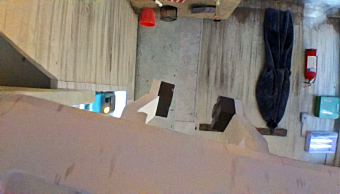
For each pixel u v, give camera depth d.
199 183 0.092
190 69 2.405
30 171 0.082
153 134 0.105
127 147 0.097
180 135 0.108
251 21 2.979
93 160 0.090
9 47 0.262
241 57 3.008
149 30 1.747
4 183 0.077
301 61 2.981
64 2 0.603
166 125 1.780
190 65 2.403
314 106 3.004
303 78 2.991
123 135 0.101
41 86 0.263
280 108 2.927
